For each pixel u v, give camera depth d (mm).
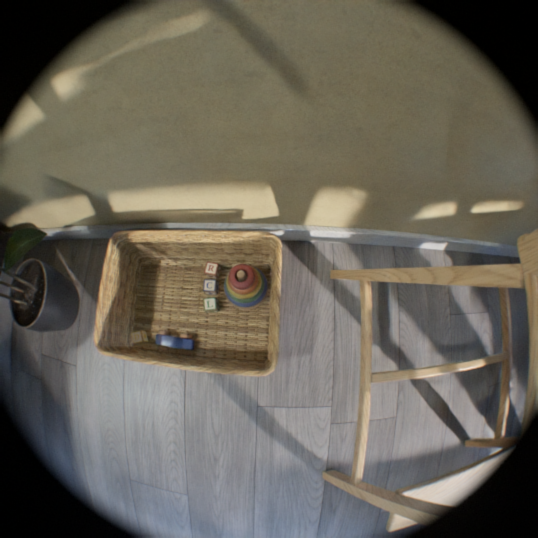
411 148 377
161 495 521
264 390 634
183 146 408
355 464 421
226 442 589
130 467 546
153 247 651
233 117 350
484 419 570
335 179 491
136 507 494
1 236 581
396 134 353
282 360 657
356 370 646
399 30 180
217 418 609
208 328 675
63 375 622
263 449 584
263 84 290
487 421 566
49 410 577
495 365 626
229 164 461
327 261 734
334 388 633
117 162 432
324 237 719
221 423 605
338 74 264
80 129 327
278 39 221
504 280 185
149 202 587
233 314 685
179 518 495
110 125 336
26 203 526
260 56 246
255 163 458
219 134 385
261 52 240
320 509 516
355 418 606
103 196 546
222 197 572
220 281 713
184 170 475
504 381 457
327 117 342
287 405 622
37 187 465
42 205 551
